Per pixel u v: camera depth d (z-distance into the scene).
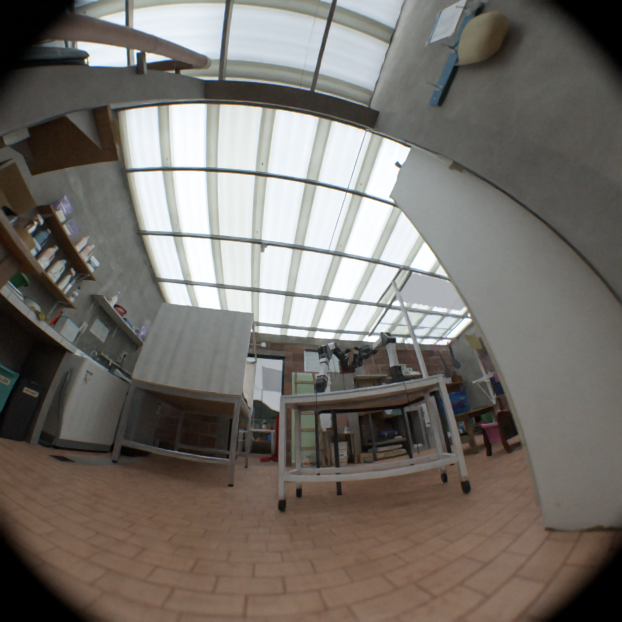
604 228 0.152
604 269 0.161
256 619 0.132
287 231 2.588
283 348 4.046
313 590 0.227
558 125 0.183
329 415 3.388
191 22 0.561
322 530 0.559
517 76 0.221
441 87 0.494
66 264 1.131
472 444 1.488
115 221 1.709
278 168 1.977
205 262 2.797
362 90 1.228
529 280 0.417
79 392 0.985
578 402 0.237
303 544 0.450
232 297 3.396
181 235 2.332
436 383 1.034
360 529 0.540
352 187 2.183
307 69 1.055
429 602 0.139
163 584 0.158
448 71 0.436
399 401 1.966
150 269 2.684
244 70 1.002
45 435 0.641
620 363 0.160
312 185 2.165
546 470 0.255
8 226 0.185
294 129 1.689
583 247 0.198
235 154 1.808
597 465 0.143
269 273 3.055
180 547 0.319
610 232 0.142
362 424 3.410
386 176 2.102
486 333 0.560
